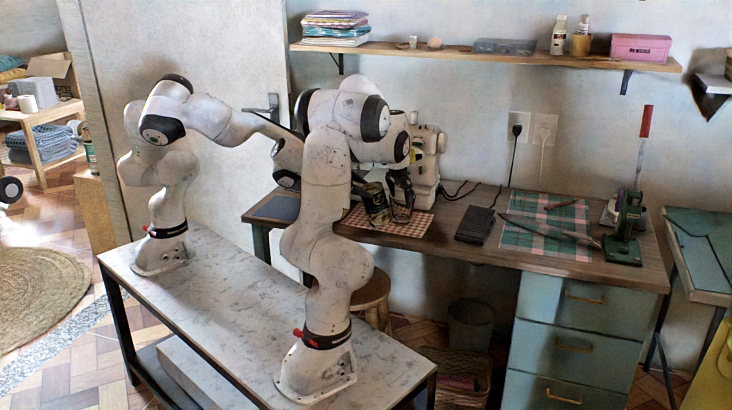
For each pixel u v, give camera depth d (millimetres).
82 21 2242
